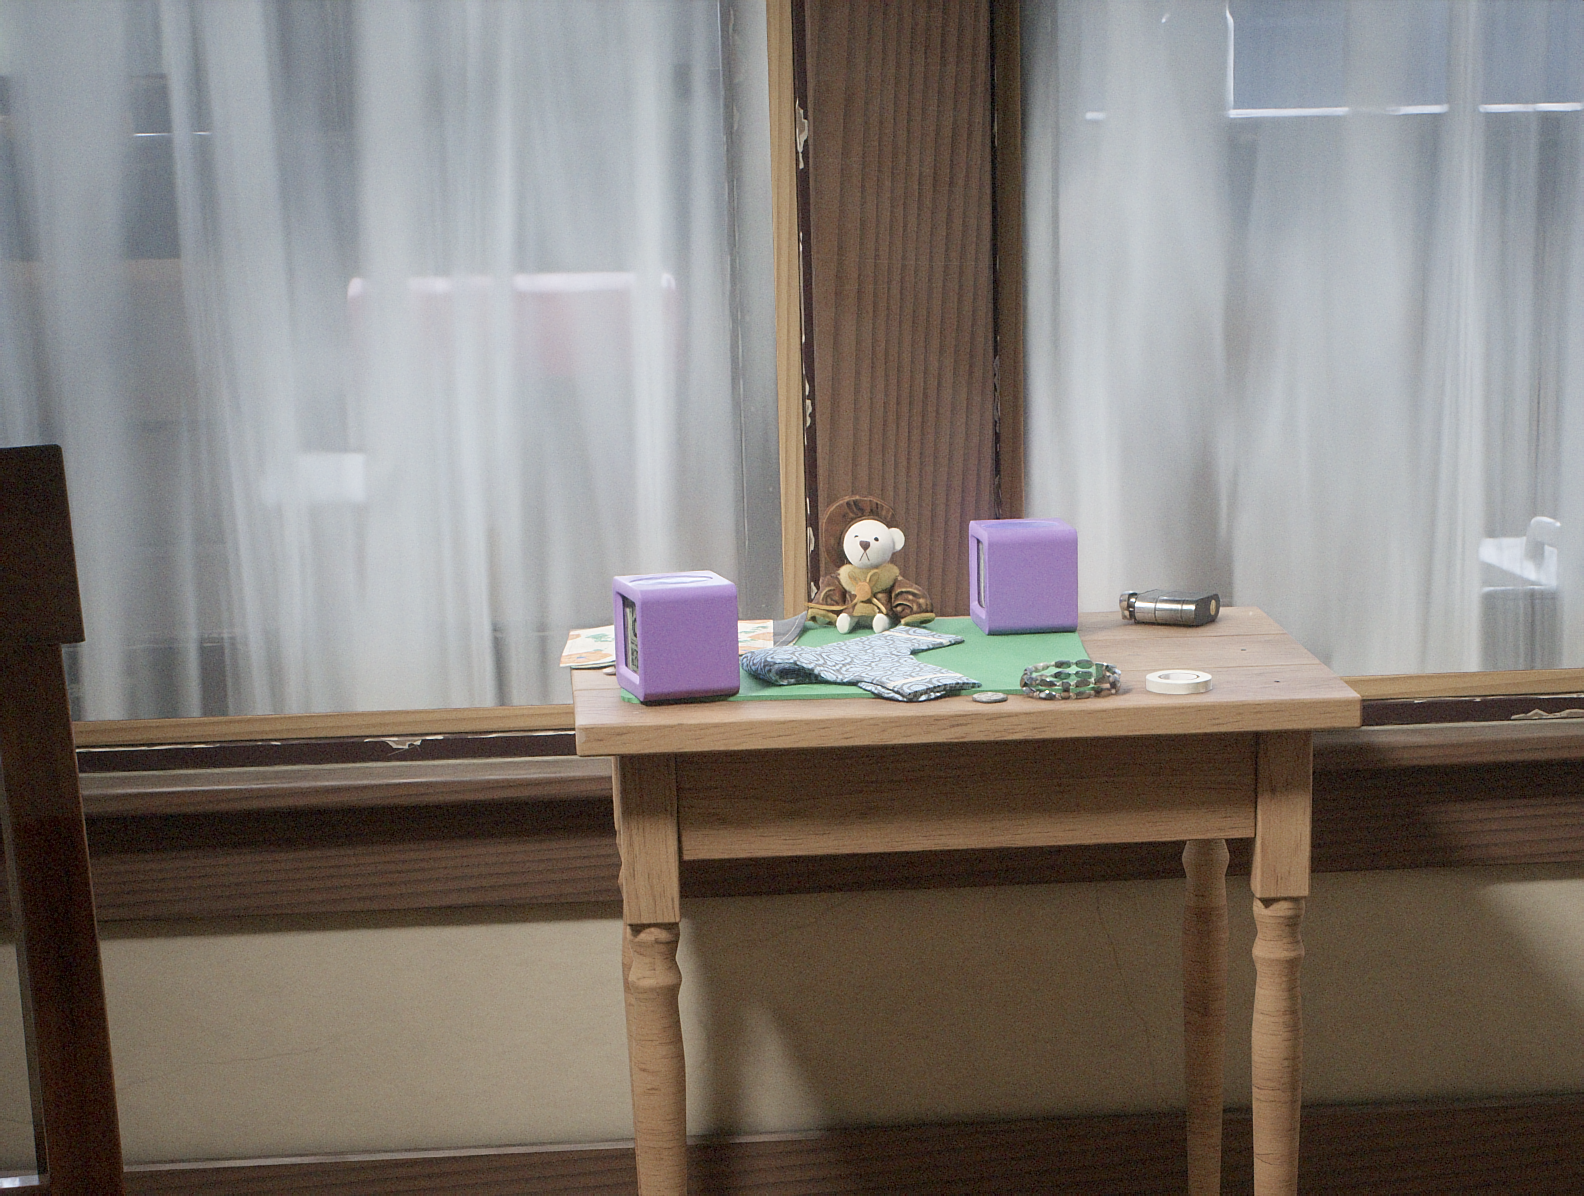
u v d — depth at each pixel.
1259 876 2.724
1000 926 3.175
